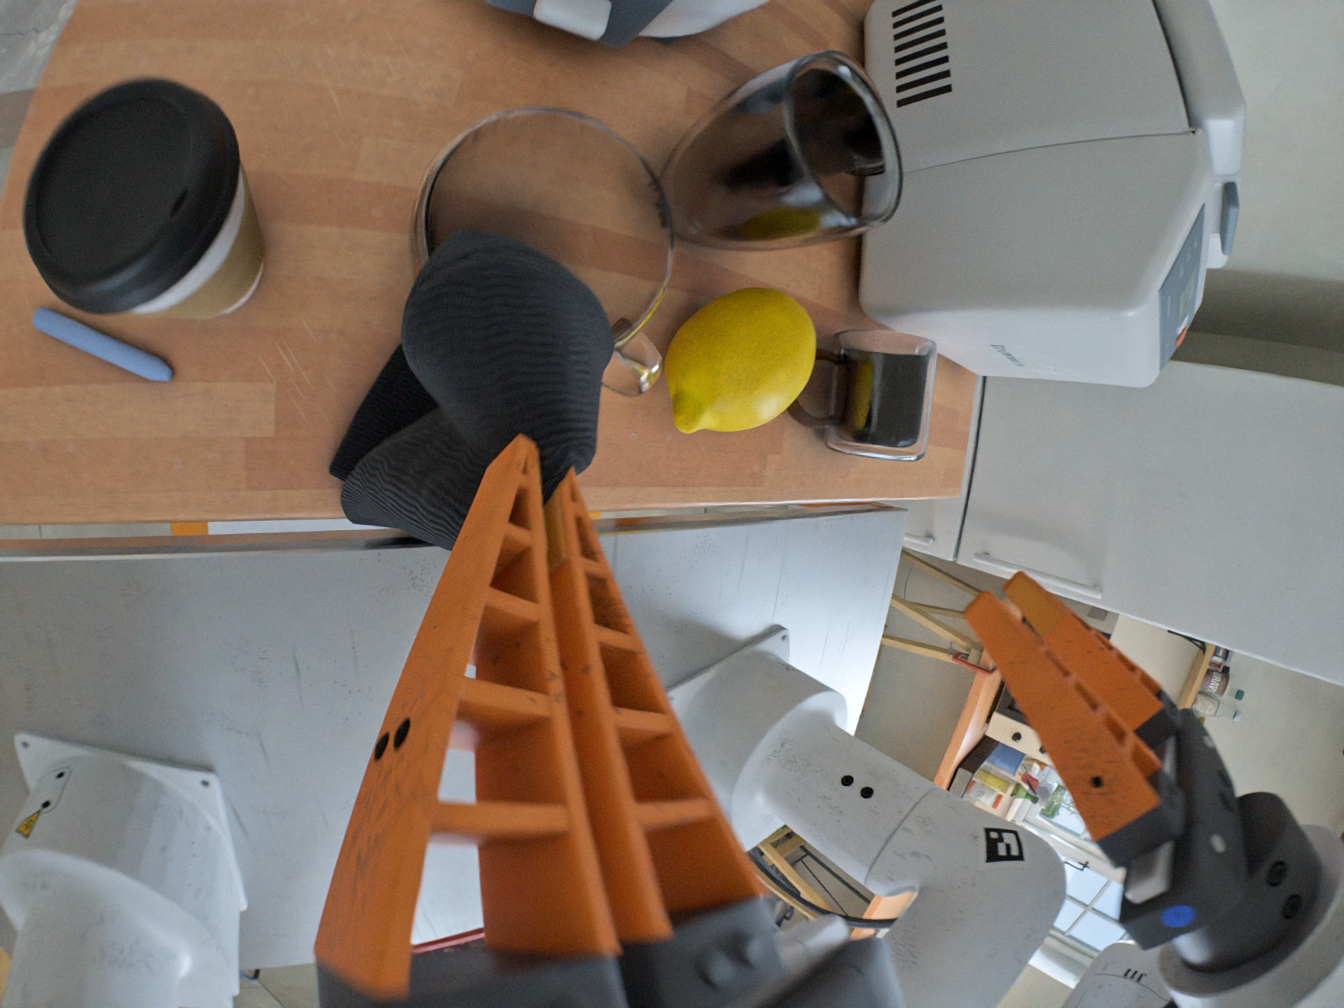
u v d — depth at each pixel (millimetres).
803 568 384
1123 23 127
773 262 303
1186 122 126
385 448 125
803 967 52
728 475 317
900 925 180
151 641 131
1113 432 821
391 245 173
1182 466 690
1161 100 131
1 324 63
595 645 63
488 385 88
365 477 129
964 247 263
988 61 212
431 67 154
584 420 96
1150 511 754
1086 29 149
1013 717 1188
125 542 135
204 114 55
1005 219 236
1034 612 153
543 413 87
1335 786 448
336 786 195
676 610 312
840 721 337
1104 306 198
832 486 388
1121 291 186
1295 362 697
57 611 97
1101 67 152
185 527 551
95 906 54
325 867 191
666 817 50
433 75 156
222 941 102
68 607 102
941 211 273
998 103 216
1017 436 1021
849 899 2094
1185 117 125
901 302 309
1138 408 767
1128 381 325
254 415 154
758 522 342
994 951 137
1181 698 982
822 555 396
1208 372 623
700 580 319
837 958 55
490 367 88
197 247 71
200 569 146
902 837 208
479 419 93
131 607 124
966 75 228
